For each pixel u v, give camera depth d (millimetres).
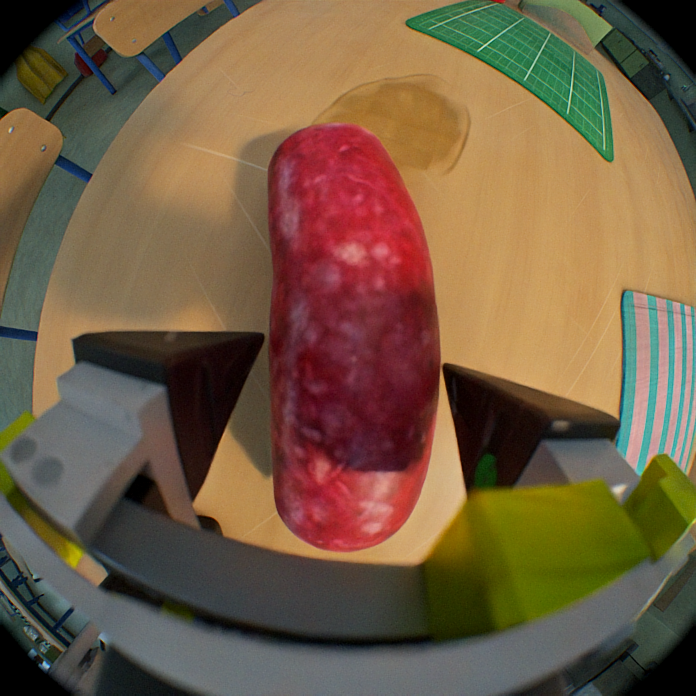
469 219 137
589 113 143
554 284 140
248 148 129
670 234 154
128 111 811
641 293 144
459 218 136
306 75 130
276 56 128
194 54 123
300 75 130
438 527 138
